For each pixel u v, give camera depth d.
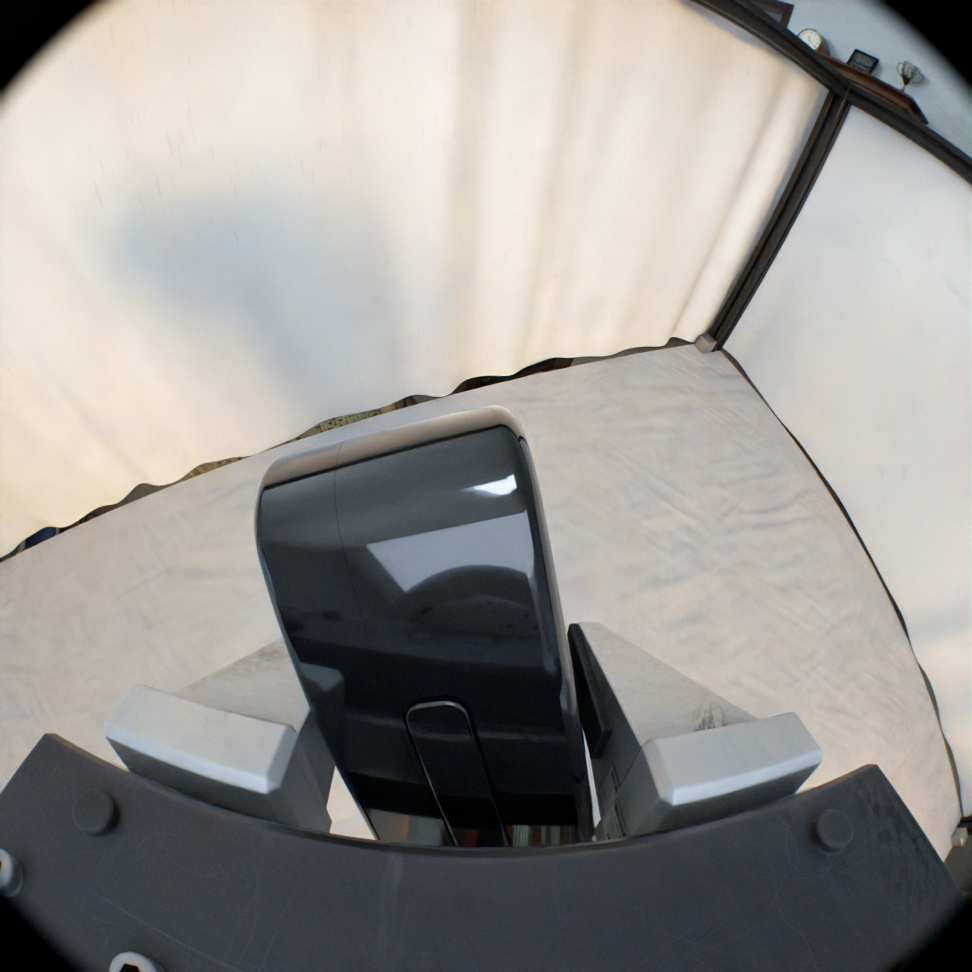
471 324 0.523
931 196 0.240
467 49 0.213
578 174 0.375
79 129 0.120
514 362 0.606
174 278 0.277
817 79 0.243
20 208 0.133
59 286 0.211
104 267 0.227
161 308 0.292
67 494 0.388
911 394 0.403
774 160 0.391
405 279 0.419
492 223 0.397
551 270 0.492
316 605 0.052
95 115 0.121
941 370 0.341
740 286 0.607
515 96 0.269
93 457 0.381
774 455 0.616
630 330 0.652
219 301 0.326
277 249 0.320
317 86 0.202
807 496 0.581
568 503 0.525
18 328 0.206
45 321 0.221
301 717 0.053
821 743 0.380
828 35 0.754
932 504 0.404
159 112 0.155
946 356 0.326
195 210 0.242
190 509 0.463
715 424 0.630
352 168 0.284
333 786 0.335
